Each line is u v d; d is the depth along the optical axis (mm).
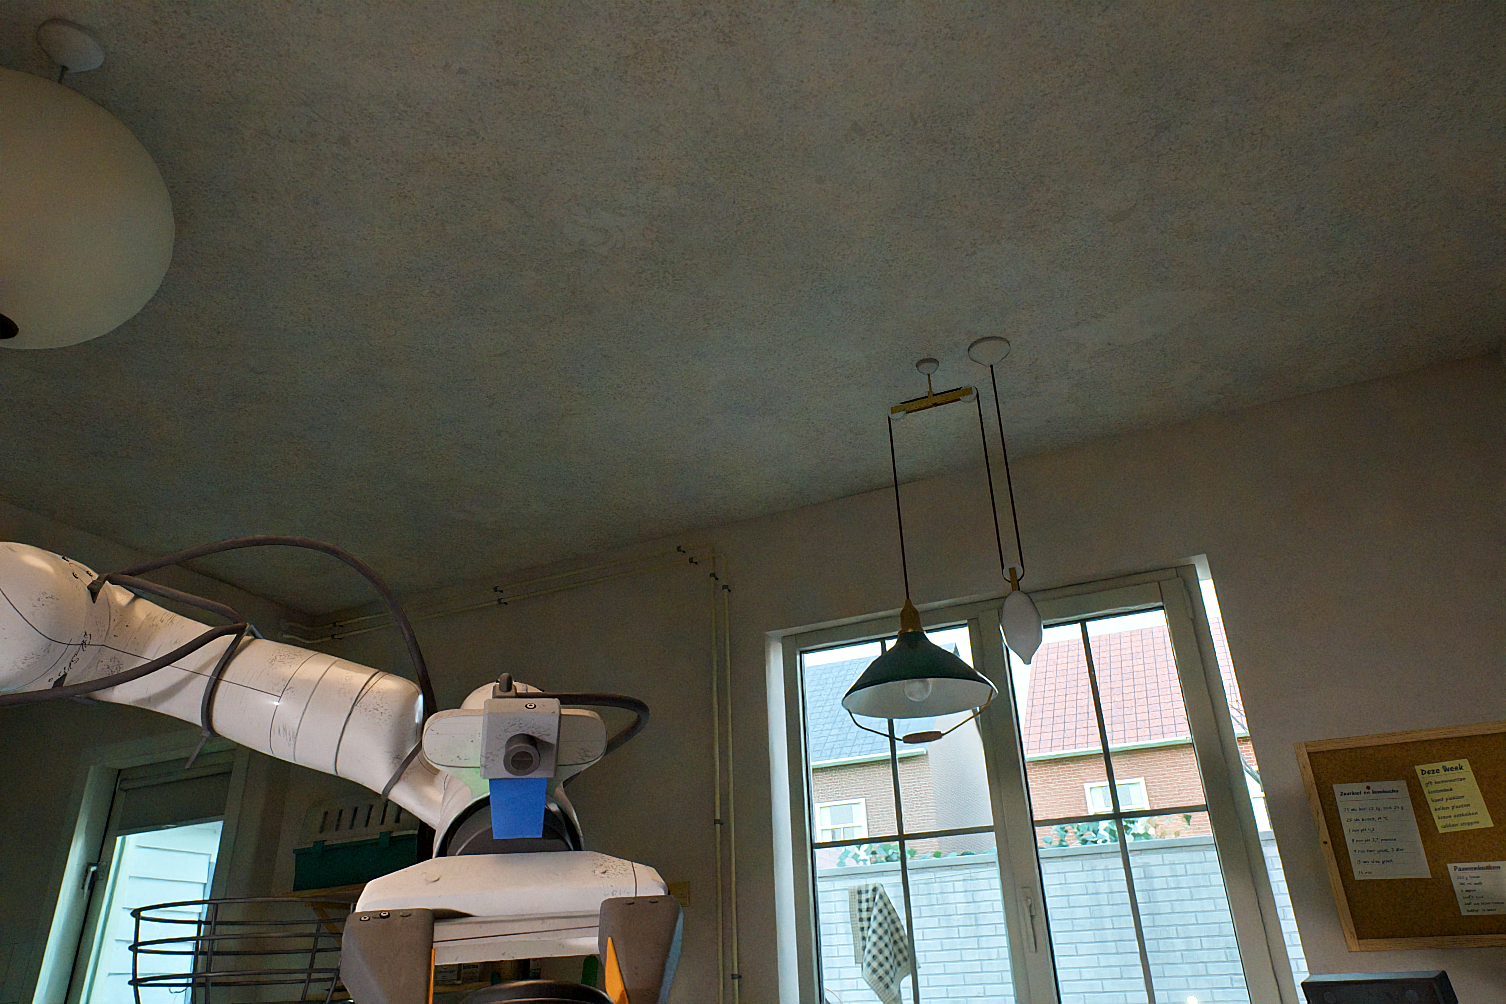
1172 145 2080
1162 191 2197
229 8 1731
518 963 3210
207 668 698
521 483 3273
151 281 1665
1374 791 2531
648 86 1899
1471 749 2486
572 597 3751
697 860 3181
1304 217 2289
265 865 3810
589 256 2313
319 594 4041
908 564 3261
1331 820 2545
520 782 521
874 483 3363
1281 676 2716
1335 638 2699
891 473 3304
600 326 2547
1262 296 2540
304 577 3885
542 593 3765
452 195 2130
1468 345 2770
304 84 1872
